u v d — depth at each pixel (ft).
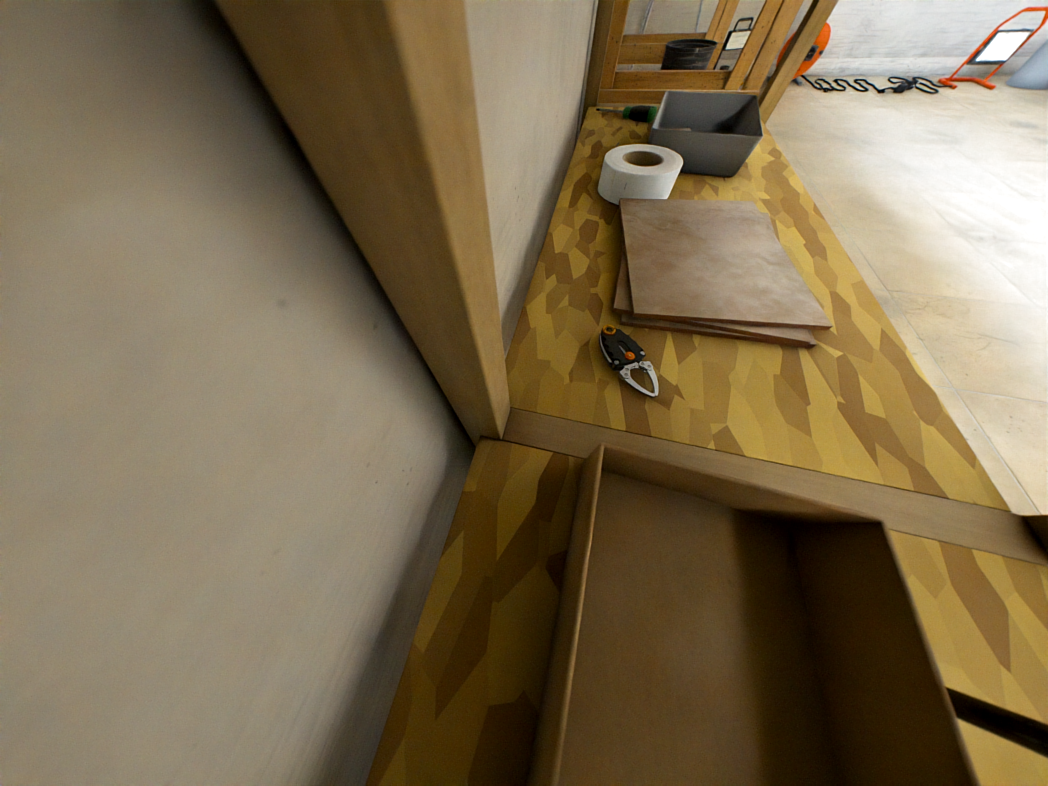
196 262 0.219
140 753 0.248
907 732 0.458
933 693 0.442
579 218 1.650
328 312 0.350
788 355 1.060
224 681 0.312
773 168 1.883
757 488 0.606
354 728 0.650
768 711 0.573
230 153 0.226
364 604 0.581
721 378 1.019
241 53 0.221
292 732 0.441
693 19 5.299
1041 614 0.643
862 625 0.549
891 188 3.107
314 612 0.435
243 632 0.323
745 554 0.718
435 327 0.437
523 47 0.850
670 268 1.256
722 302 1.127
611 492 0.813
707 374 1.031
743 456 0.868
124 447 0.201
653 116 2.370
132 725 0.238
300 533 0.376
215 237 0.228
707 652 0.624
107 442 0.193
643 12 5.368
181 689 0.270
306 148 0.242
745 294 1.146
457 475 1.082
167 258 0.204
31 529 0.170
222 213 0.229
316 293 0.328
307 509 0.380
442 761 0.565
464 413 0.778
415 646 0.660
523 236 1.394
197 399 0.237
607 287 1.312
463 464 1.137
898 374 0.996
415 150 0.222
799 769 0.532
